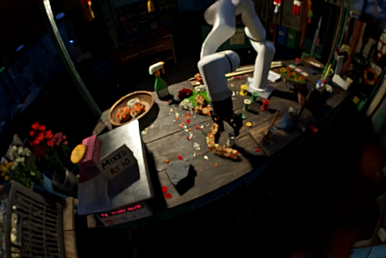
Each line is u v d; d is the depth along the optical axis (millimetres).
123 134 491
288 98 723
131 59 2506
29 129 2054
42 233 191
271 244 692
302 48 3660
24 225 124
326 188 847
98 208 299
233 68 389
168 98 831
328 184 865
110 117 697
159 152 569
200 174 484
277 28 3902
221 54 379
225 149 515
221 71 361
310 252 522
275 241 699
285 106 671
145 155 516
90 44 2738
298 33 3205
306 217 748
